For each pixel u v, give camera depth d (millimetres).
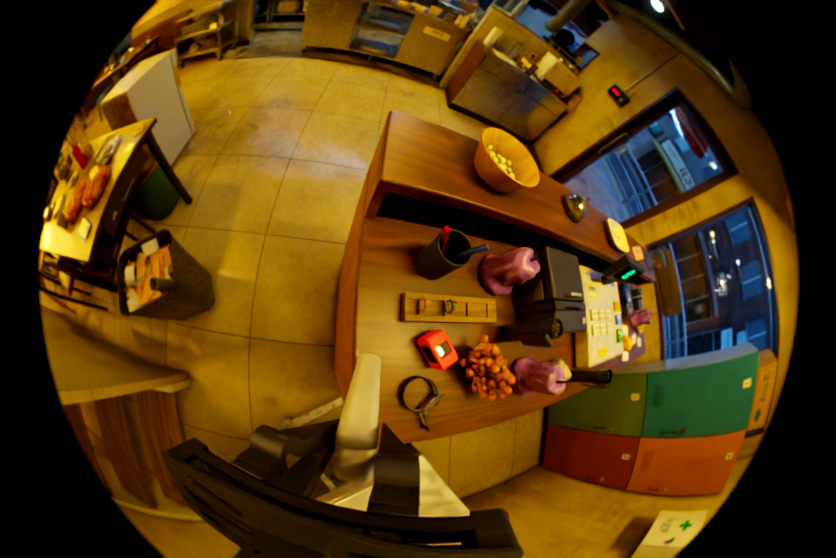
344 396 503
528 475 1311
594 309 561
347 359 461
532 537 588
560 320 373
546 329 368
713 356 510
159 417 482
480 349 385
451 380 412
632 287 944
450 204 376
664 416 647
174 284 531
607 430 995
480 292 489
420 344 399
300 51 1638
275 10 1527
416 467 75
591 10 1117
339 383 683
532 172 395
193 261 746
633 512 386
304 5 1568
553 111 1937
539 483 1151
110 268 360
